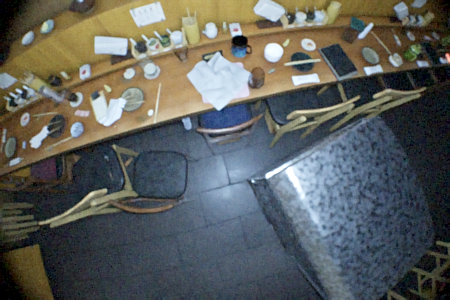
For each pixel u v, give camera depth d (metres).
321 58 1.033
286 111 1.263
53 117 0.885
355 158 0.674
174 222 1.510
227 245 1.486
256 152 1.655
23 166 0.846
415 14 1.073
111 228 1.472
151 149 1.631
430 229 0.618
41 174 1.087
